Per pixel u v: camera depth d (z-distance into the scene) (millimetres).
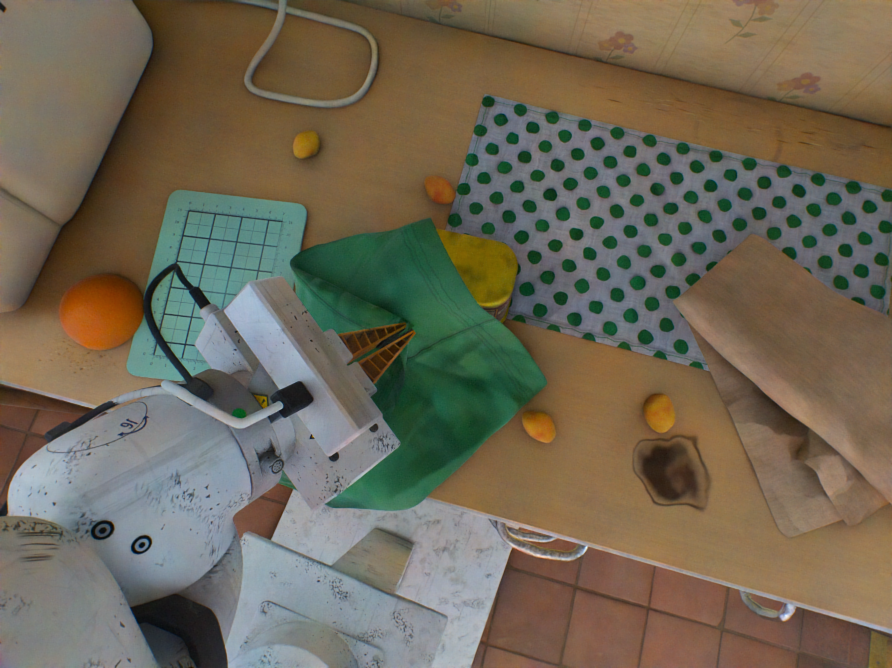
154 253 526
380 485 478
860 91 531
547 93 567
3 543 183
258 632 531
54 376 499
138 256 525
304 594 543
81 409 1229
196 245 524
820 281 505
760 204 540
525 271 523
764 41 506
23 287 492
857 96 538
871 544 472
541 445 488
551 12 535
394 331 417
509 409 483
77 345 506
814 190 543
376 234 463
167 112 559
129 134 553
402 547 1171
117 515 241
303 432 324
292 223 530
